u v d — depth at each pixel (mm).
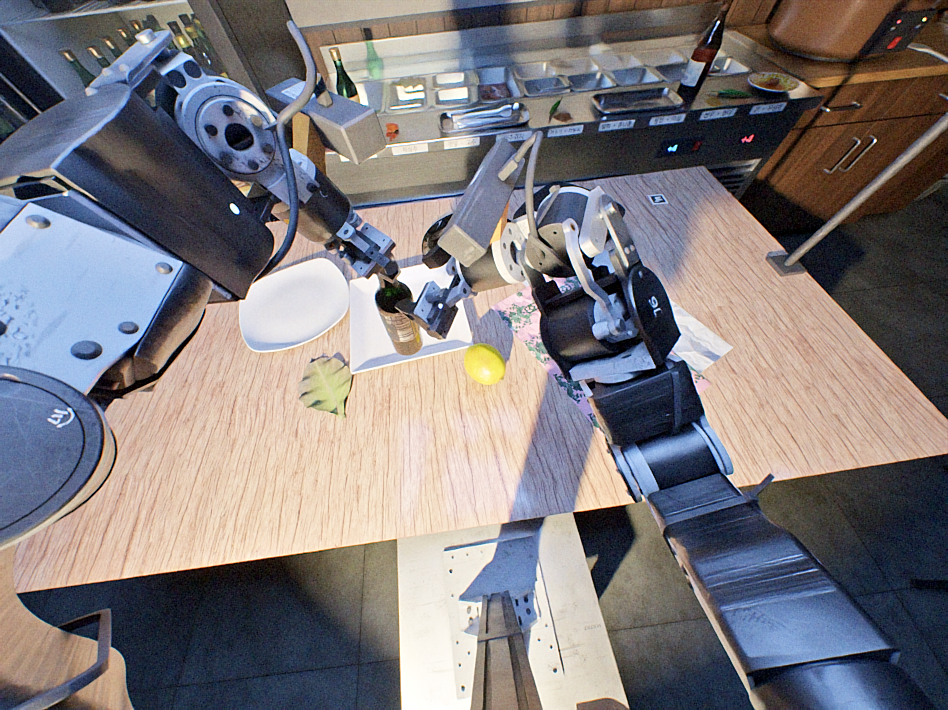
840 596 147
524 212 865
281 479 555
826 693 129
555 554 721
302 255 864
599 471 532
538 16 1316
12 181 116
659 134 1088
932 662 911
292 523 517
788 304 687
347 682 965
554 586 690
